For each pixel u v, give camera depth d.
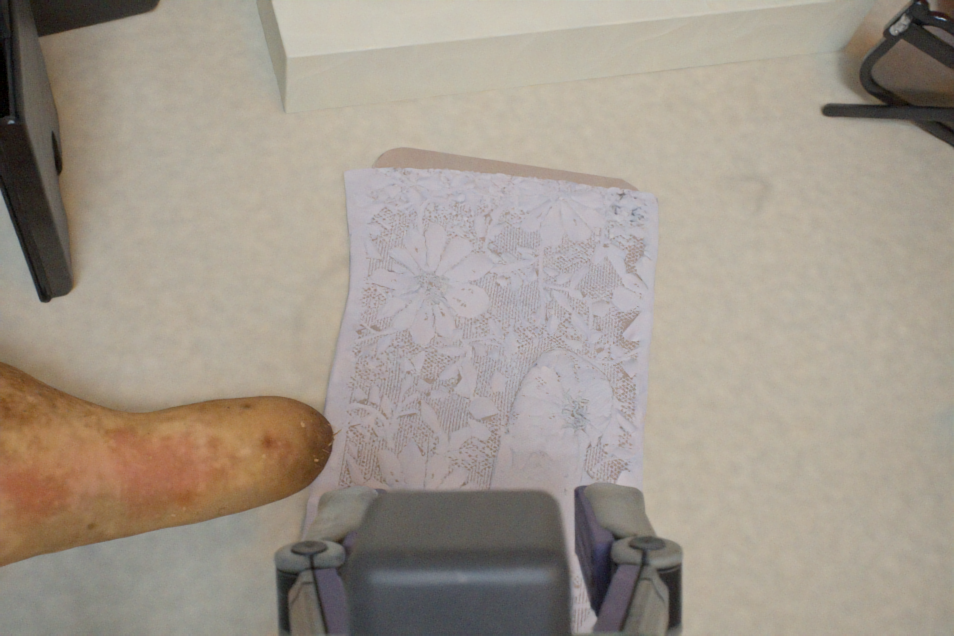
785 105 0.428
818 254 0.398
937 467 0.365
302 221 0.378
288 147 0.391
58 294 0.353
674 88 0.425
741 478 0.355
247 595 0.320
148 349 0.350
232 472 0.310
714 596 0.336
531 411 0.352
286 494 0.320
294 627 0.190
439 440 0.346
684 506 0.348
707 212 0.400
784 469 0.358
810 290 0.391
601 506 0.231
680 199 0.402
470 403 0.352
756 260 0.394
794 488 0.356
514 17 0.391
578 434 0.351
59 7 0.389
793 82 0.433
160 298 0.359
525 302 0.371
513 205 0.388
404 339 0.360
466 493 0.145
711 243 0.395
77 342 0.349
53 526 0.294
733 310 0.383
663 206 0.399
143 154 0.383
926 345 0.386
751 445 0.361
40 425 0.289
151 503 0.306
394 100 0.405
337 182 0.387
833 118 0.428
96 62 0.398
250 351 0.354
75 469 0.294
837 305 0.389
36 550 0.296
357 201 0.381
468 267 0.375
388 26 0.382
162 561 0.321
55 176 0.339
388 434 0.344
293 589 0.203
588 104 0.416
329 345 0.359
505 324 0.367
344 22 0.381
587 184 0.397
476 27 0.387
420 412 0.349
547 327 0.368
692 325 0.378
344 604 0.188
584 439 0.350
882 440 0.367
